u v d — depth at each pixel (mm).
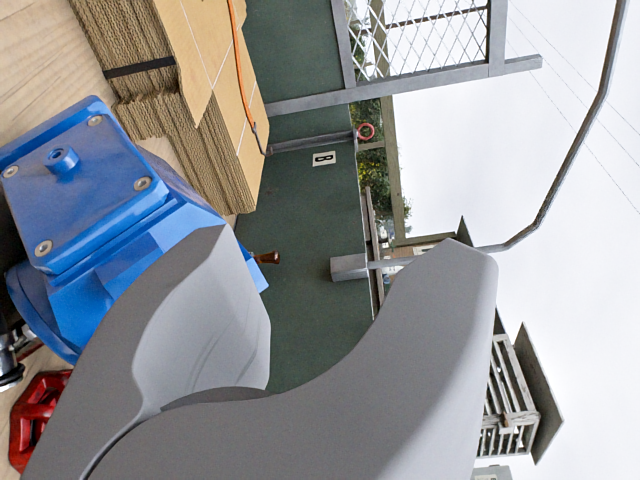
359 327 792
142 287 133
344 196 1087
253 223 1078
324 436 86
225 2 874
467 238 3288
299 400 93
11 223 418
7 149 401
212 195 866
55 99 504
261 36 1127
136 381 105
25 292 341
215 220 347
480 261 124
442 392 89
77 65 554
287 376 746
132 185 310
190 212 328
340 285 875
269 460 84
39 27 493
